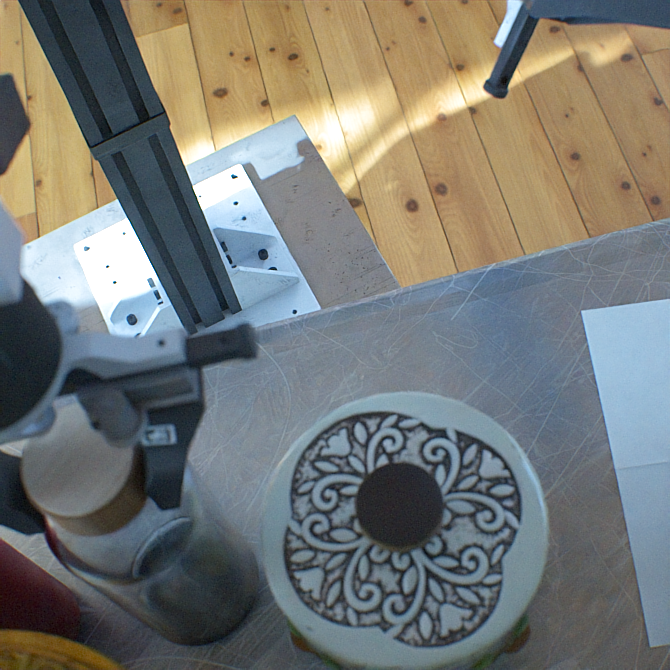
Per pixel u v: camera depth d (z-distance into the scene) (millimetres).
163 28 1876
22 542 618
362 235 1075
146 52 1854
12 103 355
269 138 1143
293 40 1828
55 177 1749
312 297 1038
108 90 717
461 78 1752
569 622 565
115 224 1102
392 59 1785
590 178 1637
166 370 350
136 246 1087
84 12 651
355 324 659
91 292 1079
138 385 349
